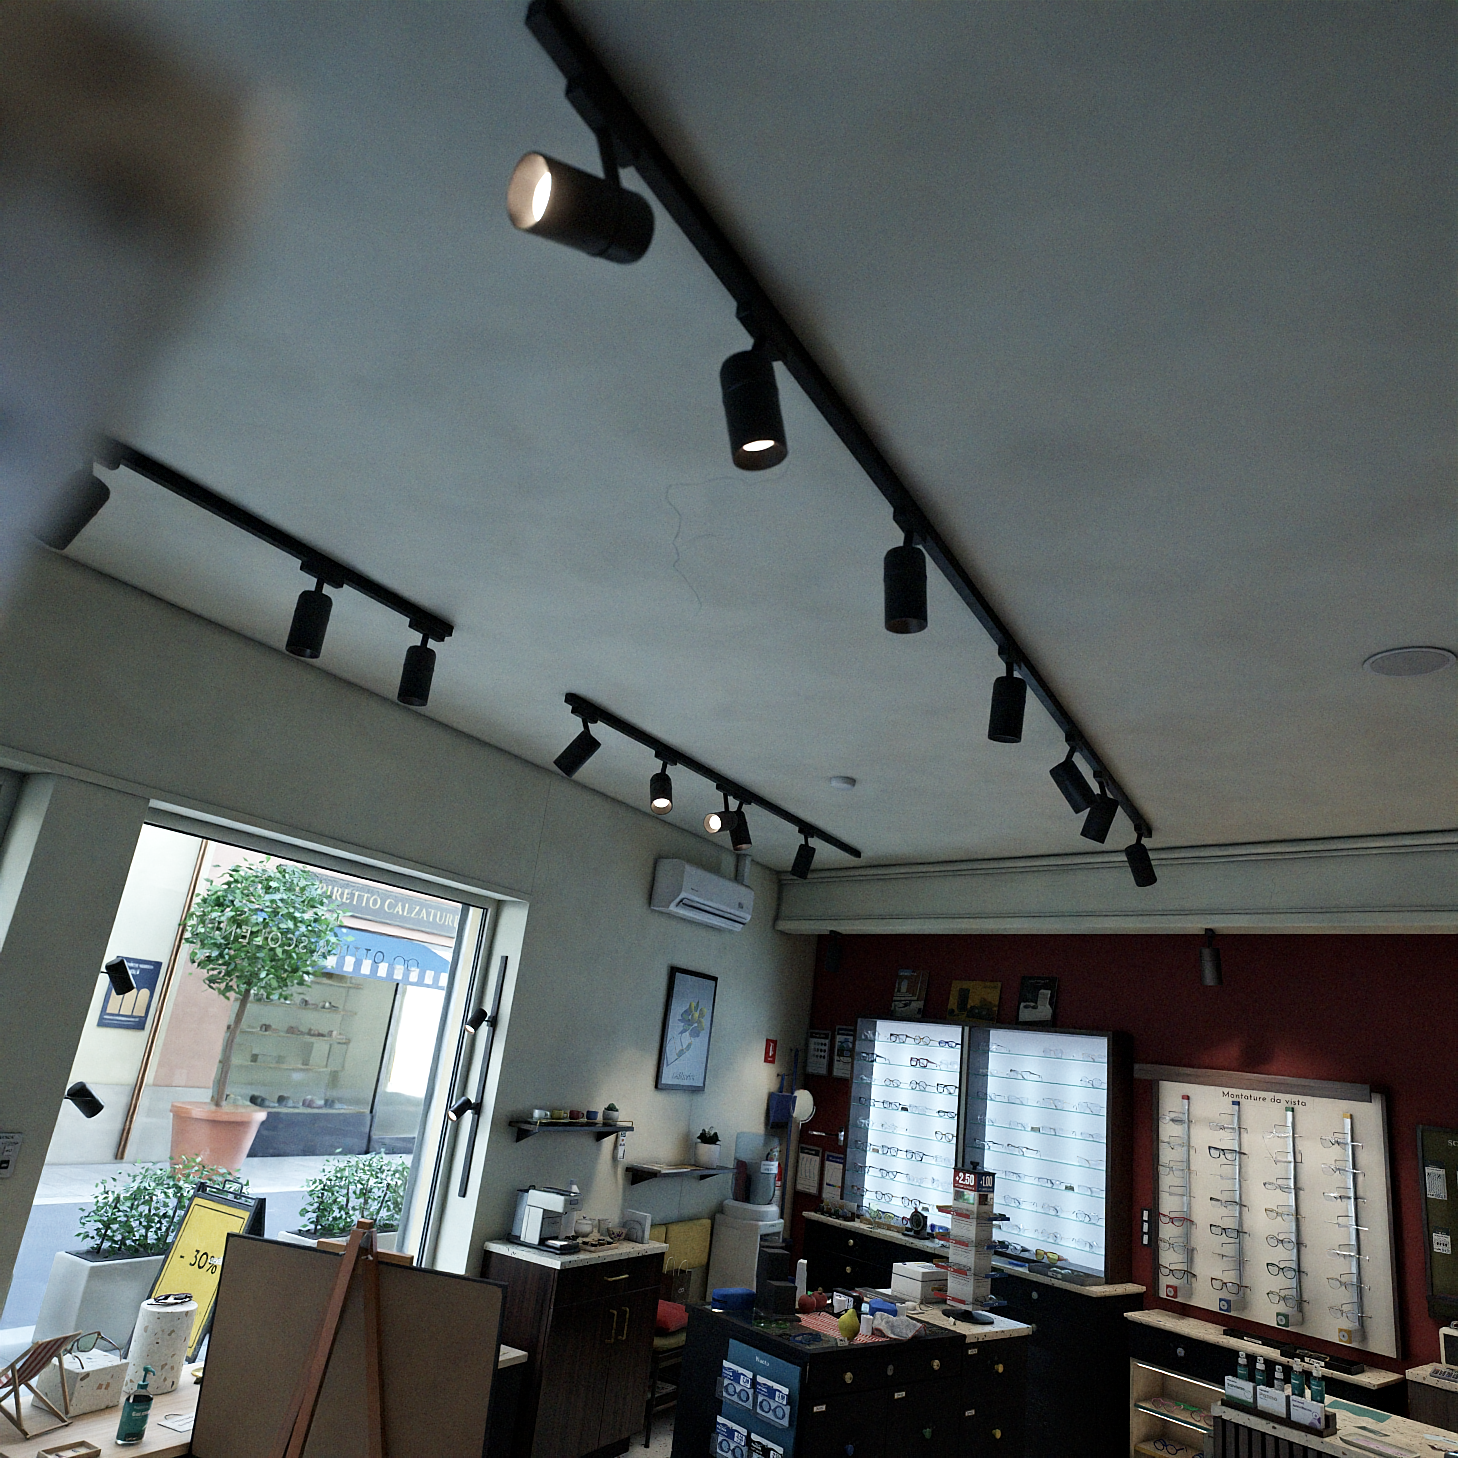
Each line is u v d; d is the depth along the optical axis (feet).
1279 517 7.266
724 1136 20.901
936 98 4.476
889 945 23.283
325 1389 9.680
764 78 4.483
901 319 5.813
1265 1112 16.650
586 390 6.805
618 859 18.331
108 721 10.889
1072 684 10.672
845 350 6.120
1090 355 5.911
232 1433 9.785
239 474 8.476
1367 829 14.491
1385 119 4.323
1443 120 4.297
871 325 5.889
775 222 5.247
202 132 0.318
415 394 7.083
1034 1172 19.156
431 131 4.961
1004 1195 19.461
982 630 9.666
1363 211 4.768
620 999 18.185
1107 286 5.394
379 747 13.922
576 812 17.399
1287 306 5.378
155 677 11.342
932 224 5.140
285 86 4.815
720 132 4.773
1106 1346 16.365
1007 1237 19.185
